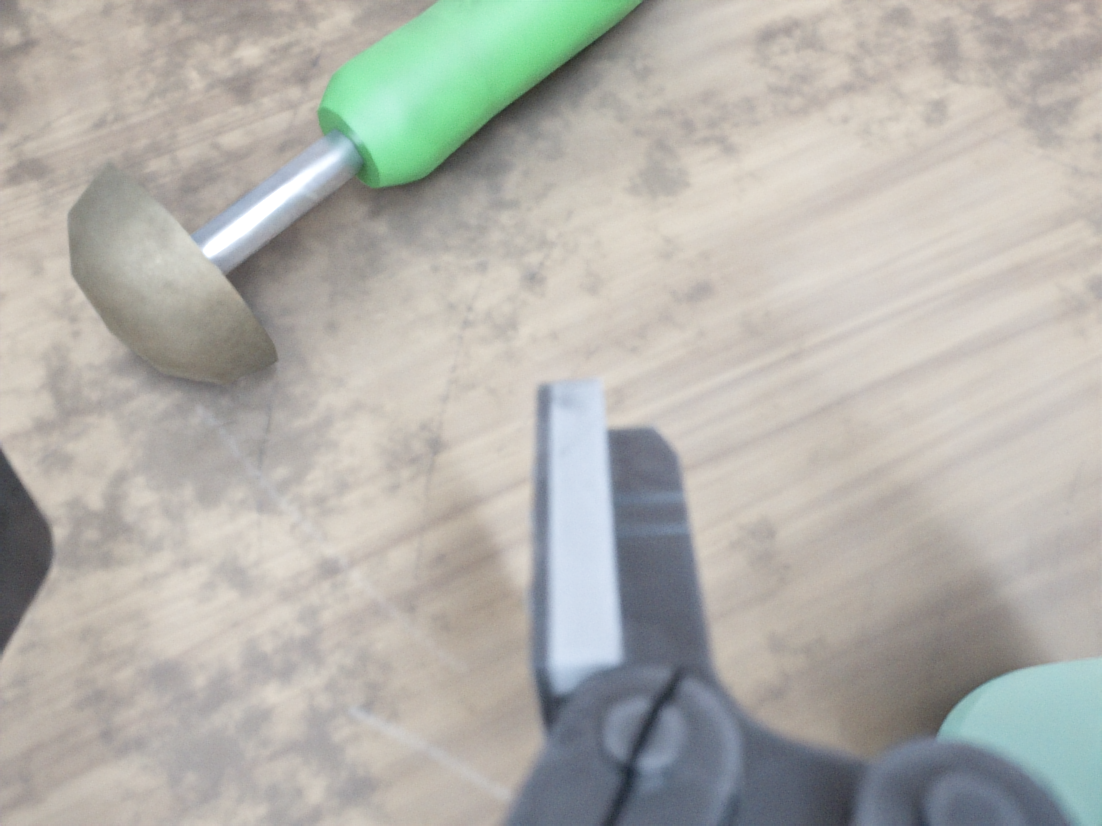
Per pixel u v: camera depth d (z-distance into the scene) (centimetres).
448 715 17.0
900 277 19.9
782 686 17.1
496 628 17.5
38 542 10.8
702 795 5.5
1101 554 17.8
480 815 16.4
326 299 20.1
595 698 6.2
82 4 23.1
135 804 16.6
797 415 18.9
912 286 19.8
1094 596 17.5
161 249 15.4
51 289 20.3
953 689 17.0
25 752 17.0
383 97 17.8
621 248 20.3
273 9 22.9
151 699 17.2
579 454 8.3
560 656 6.6
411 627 17.6
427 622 17.6
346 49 22.4
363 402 19.2
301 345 19.7
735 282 20.0
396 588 17.9
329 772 16.7
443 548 18.1
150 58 22.5
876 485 18.3
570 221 20.6
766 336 19.5
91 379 19.5
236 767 16.8
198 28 22.7
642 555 7.8
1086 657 17.1
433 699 17.1
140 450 19.0
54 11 23.0
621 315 19.8
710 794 5.5
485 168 21.1
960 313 19.6
